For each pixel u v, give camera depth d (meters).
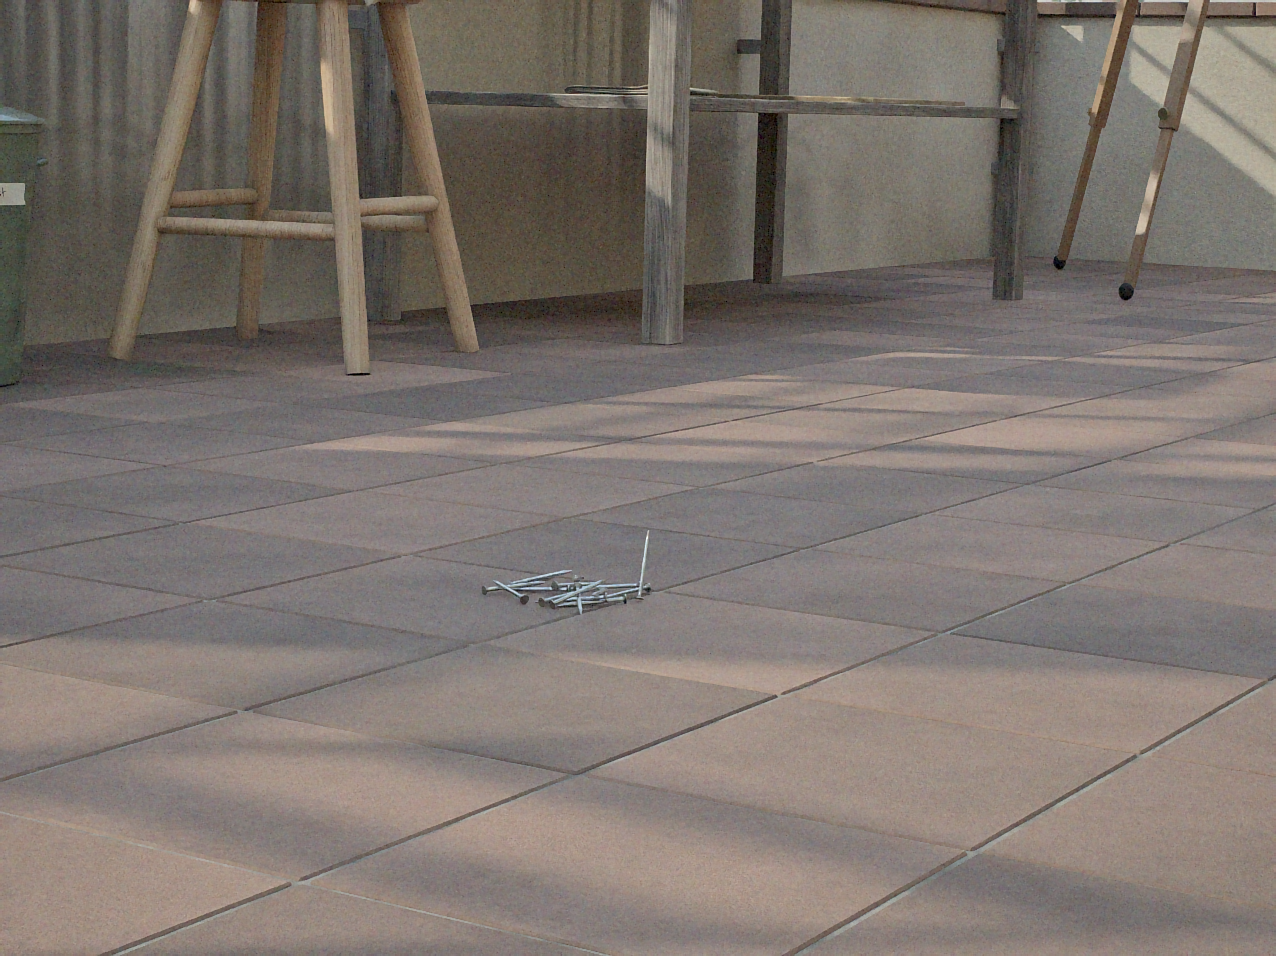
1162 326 3.736
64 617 1.471
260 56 3.039
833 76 4.725
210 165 3.271
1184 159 5.289
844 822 1.090
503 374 2.841
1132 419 2.574
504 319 3.553
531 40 3.865
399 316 3.502
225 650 1.394
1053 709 1.307
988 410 2.617
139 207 3.166
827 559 1.726
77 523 1.789
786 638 1.465
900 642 1.463
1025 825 1.098
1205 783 1.170
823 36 4.675
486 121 3.786
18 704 1.260
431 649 1.410
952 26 5.148
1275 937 0.951
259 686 1.311
